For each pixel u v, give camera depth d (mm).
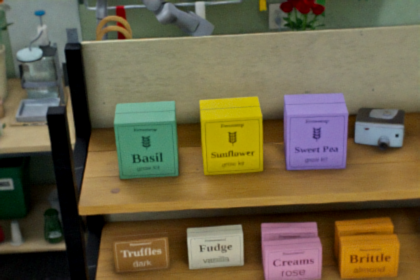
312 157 2095
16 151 3652
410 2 4077
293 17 4096
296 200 2024
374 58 2262
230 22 4099
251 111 2060
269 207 2478
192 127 2315
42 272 4205
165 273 2273
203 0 4043
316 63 2264
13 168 4036
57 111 1905
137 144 2064
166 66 2256
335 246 2290
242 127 2051
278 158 2163
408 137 2225
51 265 4248
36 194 4393
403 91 2311
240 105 2088
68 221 2032
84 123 2294
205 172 2105
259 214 2483
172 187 2068
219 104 2097
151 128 2044
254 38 2225
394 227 2405
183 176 2108
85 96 2256
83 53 2232
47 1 4018
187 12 3682
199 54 2242
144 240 2237
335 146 2080
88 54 2234
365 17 4107
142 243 2241
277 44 2235
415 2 4078
